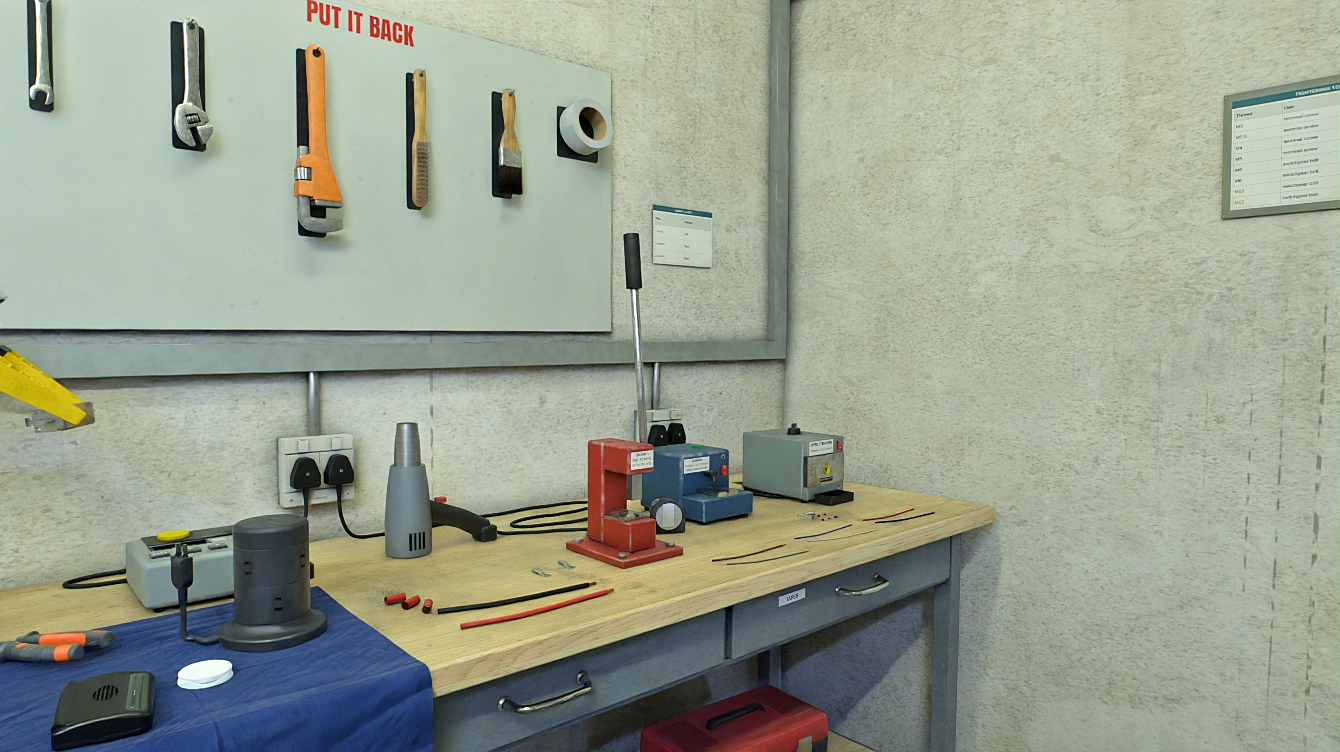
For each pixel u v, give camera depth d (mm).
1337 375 1462
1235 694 1595
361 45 1548
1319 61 1466
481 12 1733
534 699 1124
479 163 1724
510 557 1438
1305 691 1509
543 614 1148
